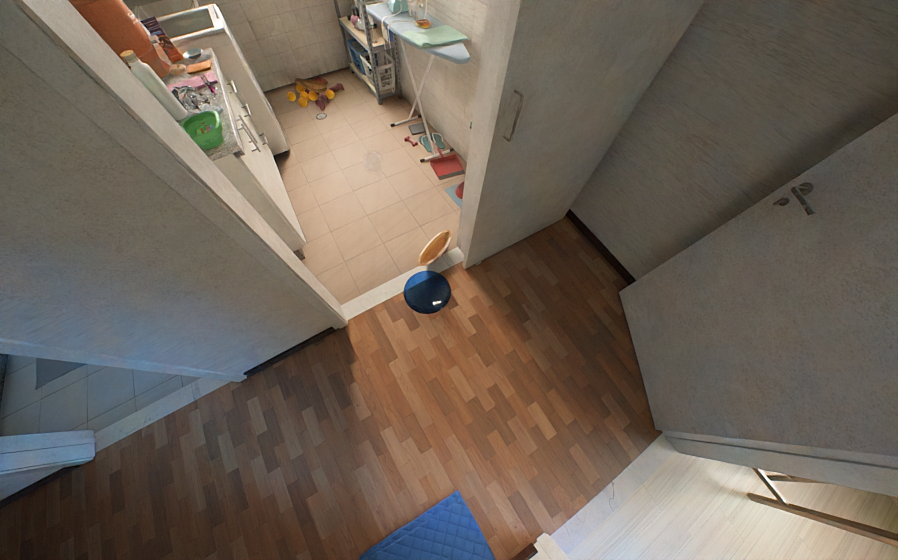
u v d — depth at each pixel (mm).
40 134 347
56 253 478
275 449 1288
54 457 1069
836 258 678
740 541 1144
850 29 609
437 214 1957
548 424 1382
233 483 1211
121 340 750
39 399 1319
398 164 2178
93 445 1236
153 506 1146
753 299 906
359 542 1136
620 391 1458
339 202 1989
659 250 1455
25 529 1067
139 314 715
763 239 870
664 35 837
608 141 1306
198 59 1313
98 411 1313
